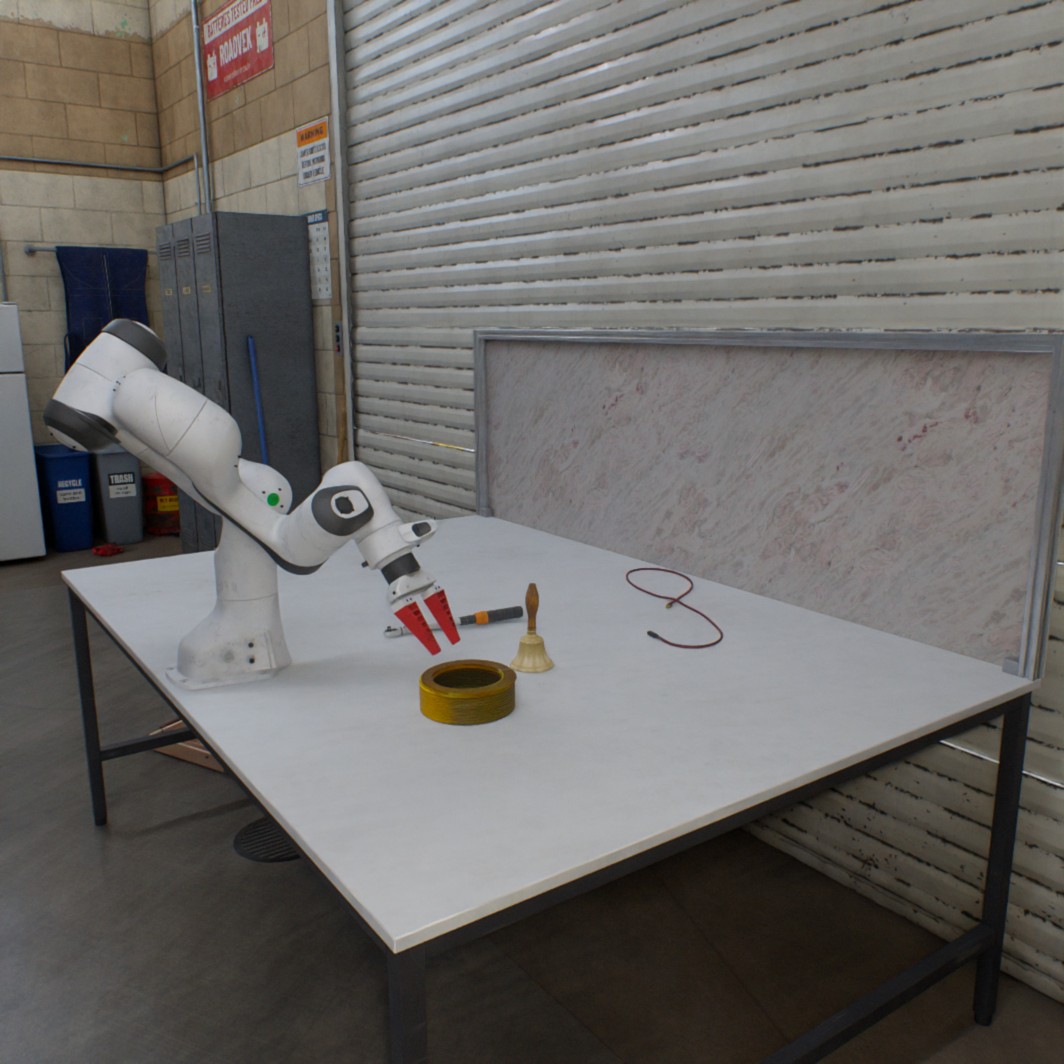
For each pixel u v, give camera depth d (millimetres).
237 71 4981
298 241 4520
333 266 4381
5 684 3690
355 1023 1900
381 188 3853
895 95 2034
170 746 3065
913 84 1999
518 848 1184
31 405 5992
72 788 2864
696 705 1623
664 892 2332
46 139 5794
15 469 5399
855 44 2095
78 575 2473
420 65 3521
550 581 2400
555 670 1788
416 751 1453
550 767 1399
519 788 1336
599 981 2018
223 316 4382
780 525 2195
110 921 2227
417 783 1352
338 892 1158
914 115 2001
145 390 1400
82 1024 1900
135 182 6121
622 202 2732
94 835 2601
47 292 5937
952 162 1944
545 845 1191
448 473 3667
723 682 1725
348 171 4061
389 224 3821
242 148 5070
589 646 1919
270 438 4605
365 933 2179
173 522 6258
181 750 3040
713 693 1675
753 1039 1854
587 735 1507
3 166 5688
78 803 2774
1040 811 1948
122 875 2412
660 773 1379
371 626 2050
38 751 3112
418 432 3831
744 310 2426
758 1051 1823
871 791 2271
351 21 3892
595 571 2494
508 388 3027
